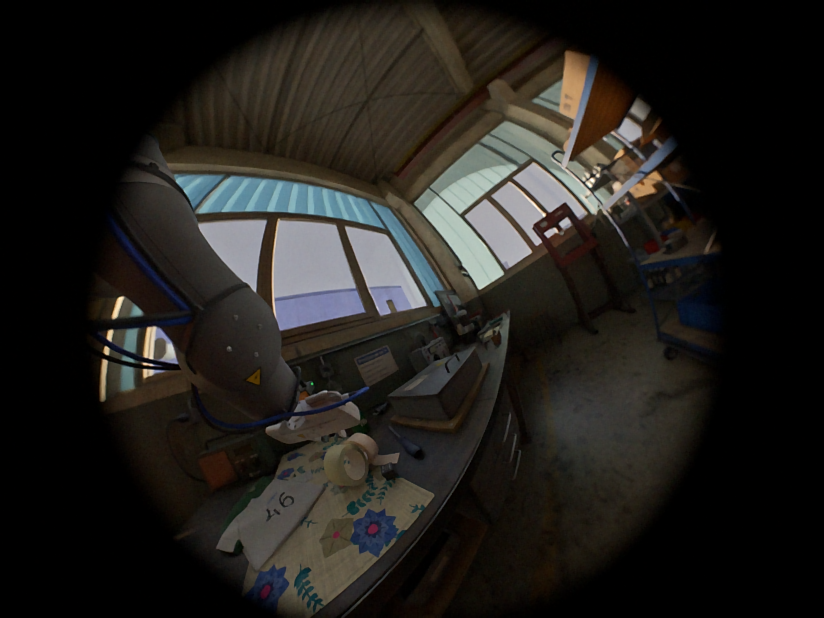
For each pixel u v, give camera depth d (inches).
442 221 105.25
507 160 48.96
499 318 55.80
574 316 50.23
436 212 106.13
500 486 7.89
